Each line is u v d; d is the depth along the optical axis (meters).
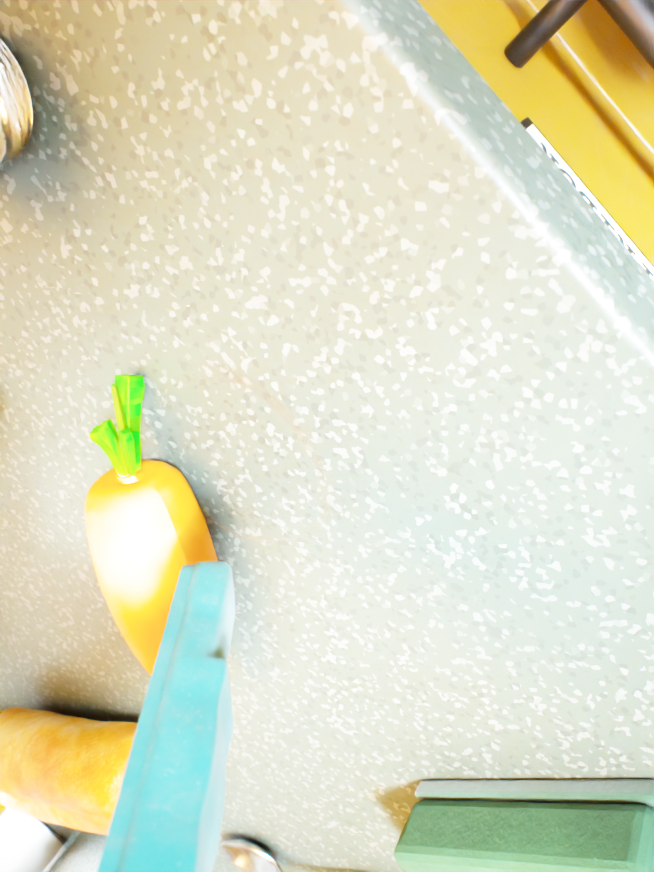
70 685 0.421
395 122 0.167
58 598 0.370
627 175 0.277
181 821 0.113
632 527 0.194
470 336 0.186
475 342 0.187
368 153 0.173
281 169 0.186
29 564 0.365
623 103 0.319
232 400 0.238
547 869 0.237
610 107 0.304
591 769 0.253
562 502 0.200
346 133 0.173
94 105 0.202
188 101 0.188
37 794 0.388
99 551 0.249
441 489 0.217
